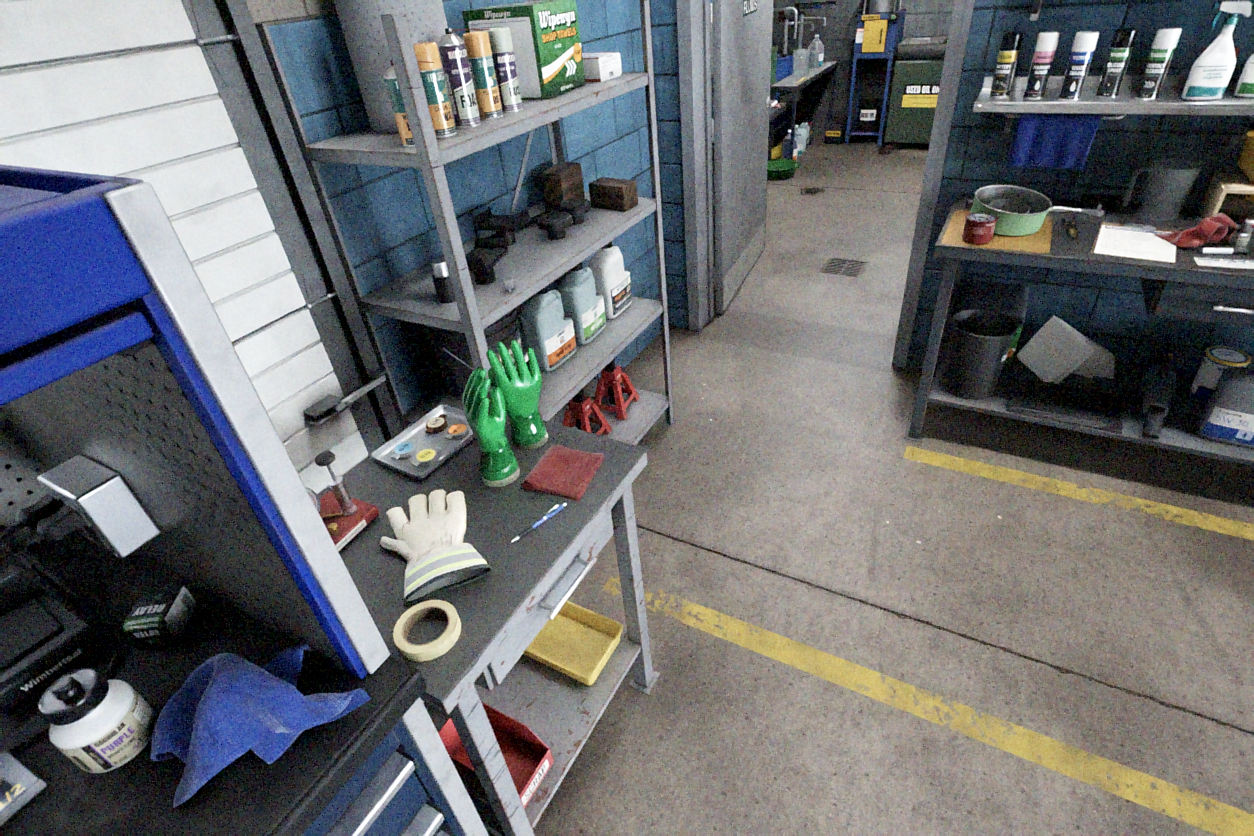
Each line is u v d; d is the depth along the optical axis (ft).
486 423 4.277
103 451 2.464
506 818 4.428
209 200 4.721
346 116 5.721
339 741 2.261
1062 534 7.517
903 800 5.356
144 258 1.499
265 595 2.456
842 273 13.904
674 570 7.576
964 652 6.402
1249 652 6.145
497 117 5.681
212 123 4.624
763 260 14.838
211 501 2.139
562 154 8.367
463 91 5.287
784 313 12.617
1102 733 5.656
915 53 19.842
